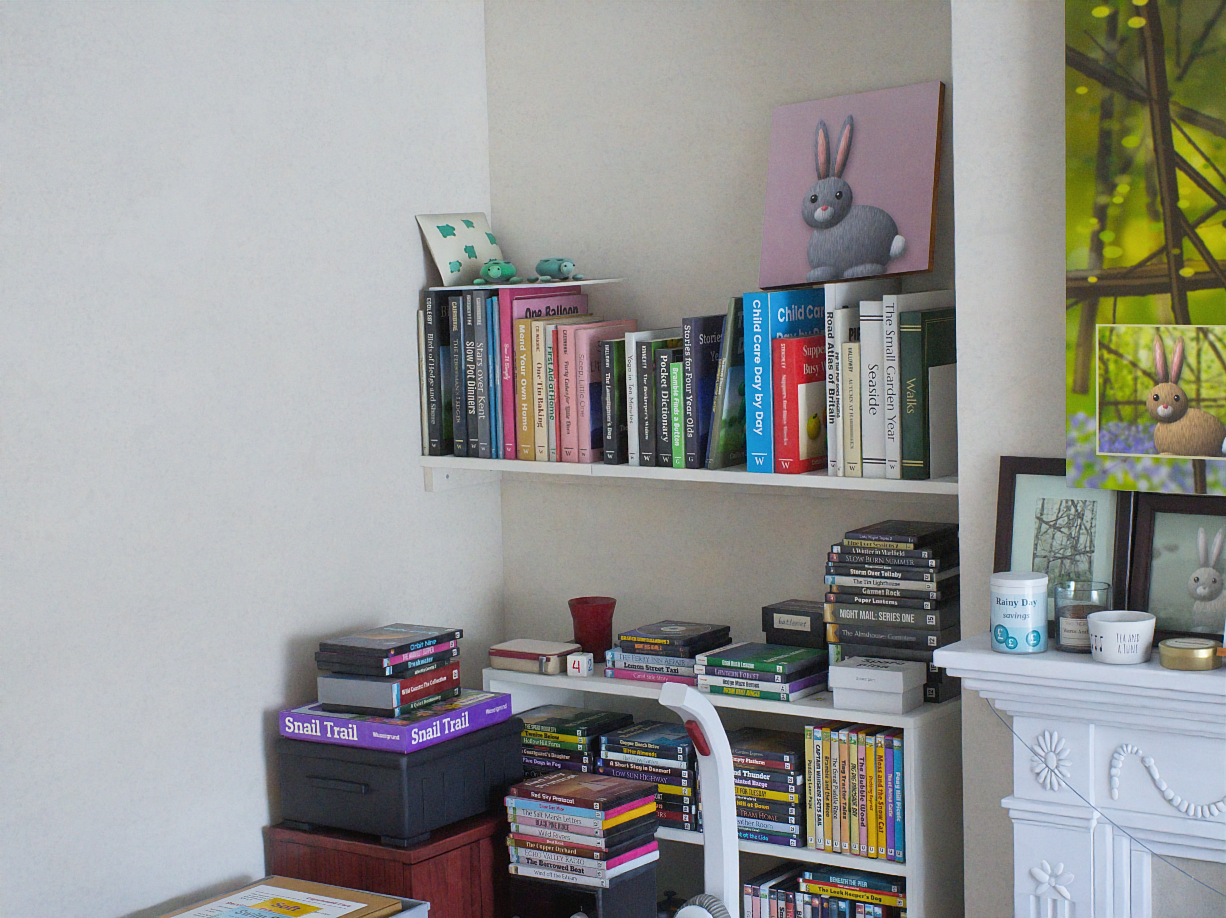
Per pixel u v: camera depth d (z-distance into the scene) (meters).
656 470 3.843
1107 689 3.152
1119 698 3.165
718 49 3.954
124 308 3.570
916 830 3.572
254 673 3.821
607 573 4.194
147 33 3.586
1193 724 3.163
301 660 3.908
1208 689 3.057
